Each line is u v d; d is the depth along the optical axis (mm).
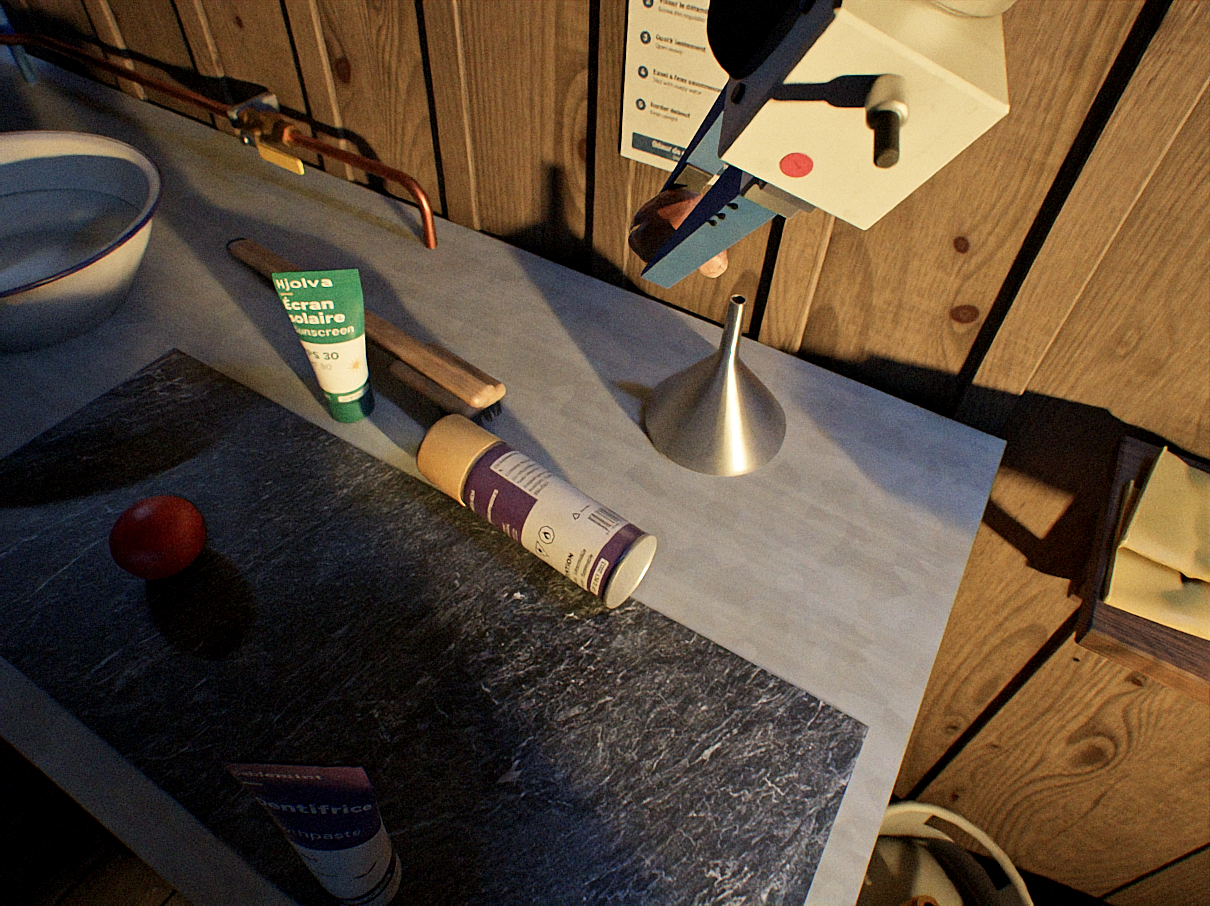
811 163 235
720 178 294
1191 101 463
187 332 727
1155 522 528
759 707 498
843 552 583
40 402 660
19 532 569
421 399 662
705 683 507
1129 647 482
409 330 740
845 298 677
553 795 457
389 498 602
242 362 702
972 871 960
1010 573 769
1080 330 586
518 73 711
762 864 436
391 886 409
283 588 545
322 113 874
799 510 608
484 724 484
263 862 428
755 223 285
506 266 815
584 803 454
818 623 541
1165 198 506
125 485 602
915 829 988
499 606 541
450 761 468
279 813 335
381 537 577
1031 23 486
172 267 795
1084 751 872
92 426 642
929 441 664
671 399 642
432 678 503
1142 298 550
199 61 933
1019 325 600
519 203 811
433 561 564
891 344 681
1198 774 804
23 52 1044
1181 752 797
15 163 774
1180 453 605
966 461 649
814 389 703
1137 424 608
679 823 449
